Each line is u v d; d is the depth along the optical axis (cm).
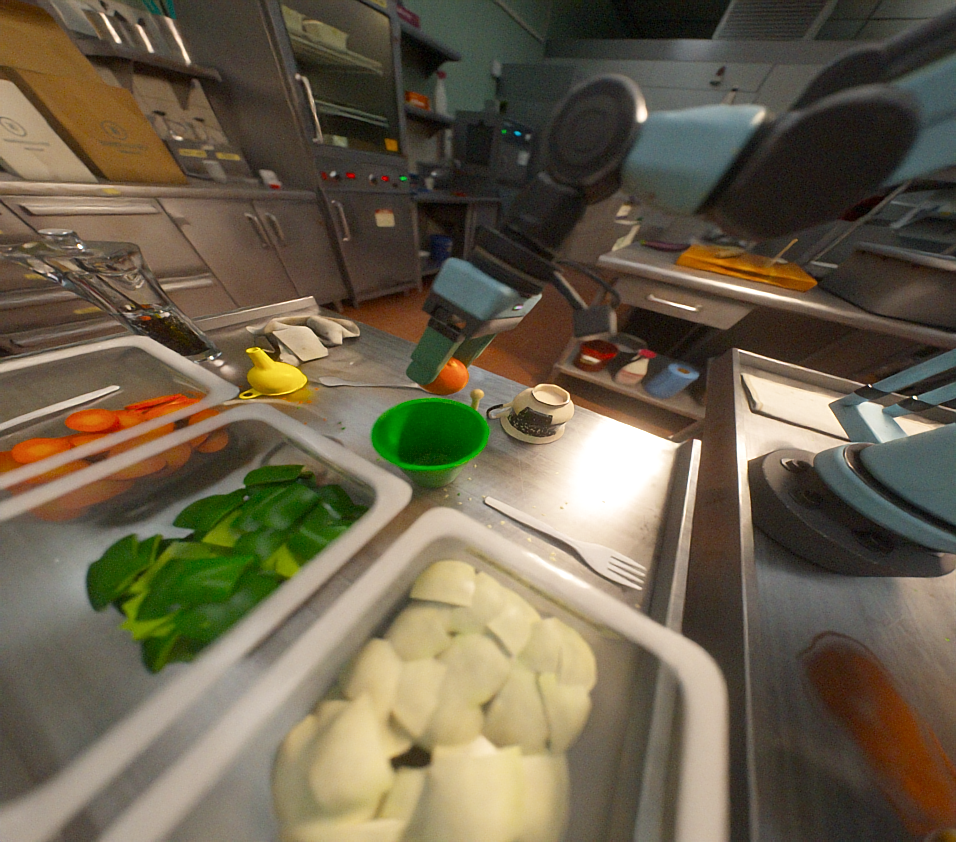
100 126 96.0
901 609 23.4
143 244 113.3
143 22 110.4
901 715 18.2
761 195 12.1
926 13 254.2
